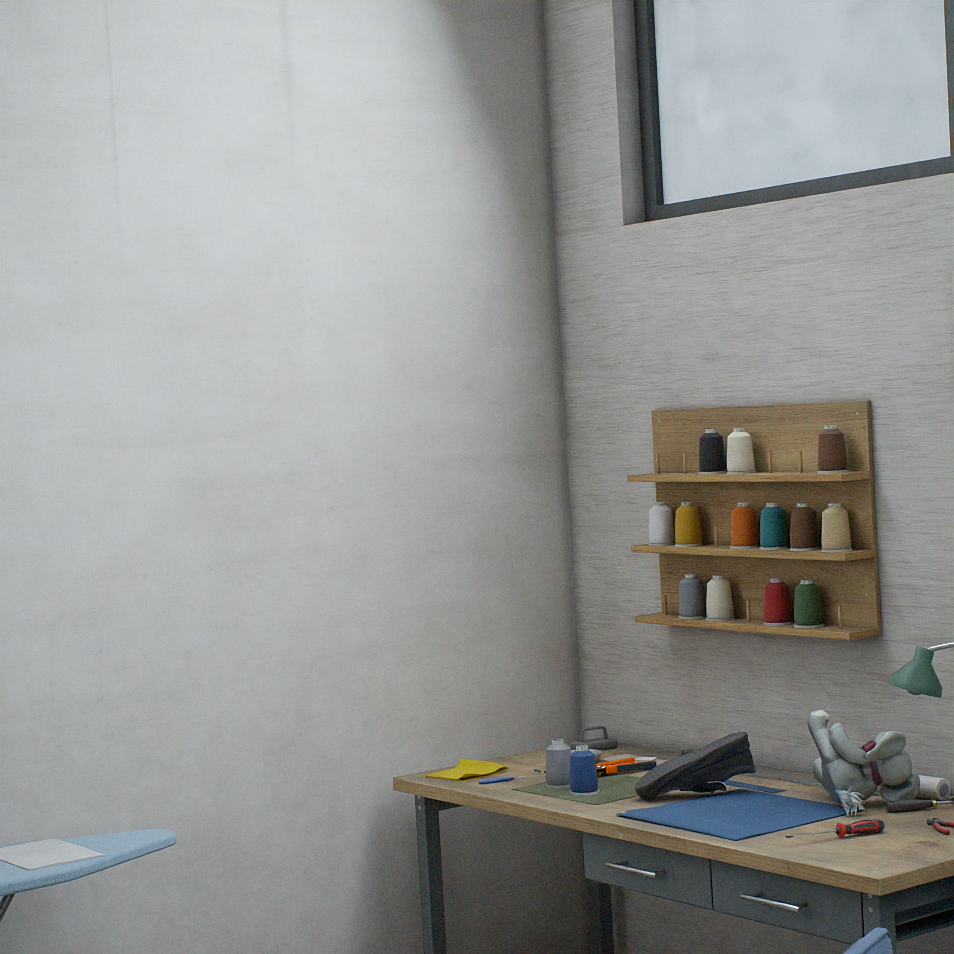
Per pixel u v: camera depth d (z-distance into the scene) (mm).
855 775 4567
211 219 5079
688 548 5213
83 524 4867
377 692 5378
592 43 5557
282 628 5201
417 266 5459
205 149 5070
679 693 5452
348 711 5322
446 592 5515
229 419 5109
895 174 4824
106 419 4904
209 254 5076
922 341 4689
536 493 5704
